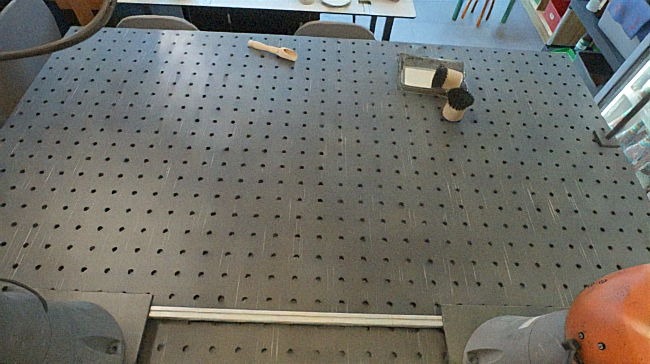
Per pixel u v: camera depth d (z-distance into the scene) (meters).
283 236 0.853
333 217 0.888
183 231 0.847
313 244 0.846
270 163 0.969
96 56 1.177
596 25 2.122
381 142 1.029
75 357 0.568
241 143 1.002
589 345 0.364
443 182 0.962
